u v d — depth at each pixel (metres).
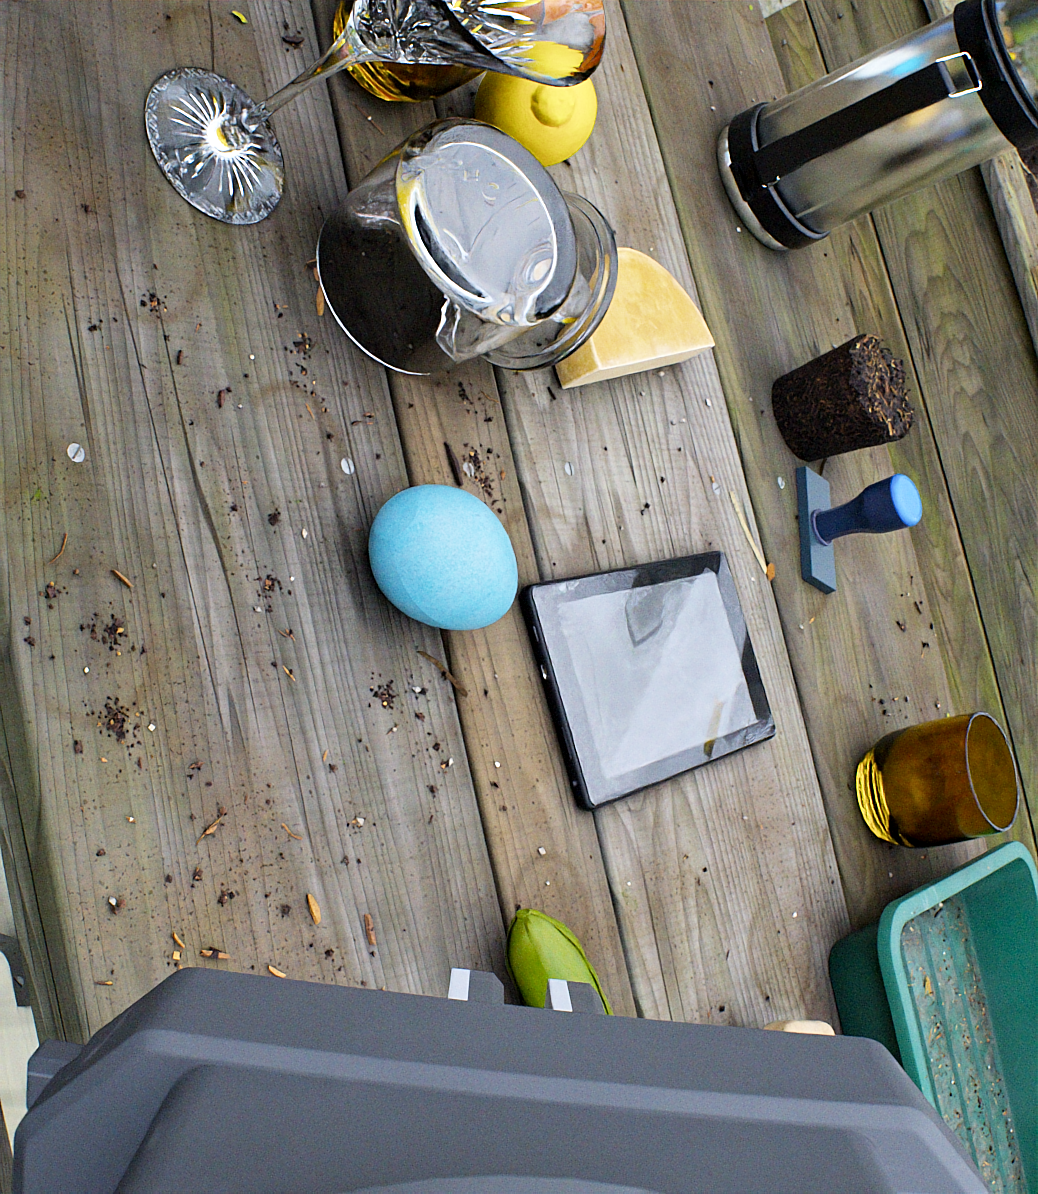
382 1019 0.175
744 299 0.999
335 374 0.675
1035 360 2.118
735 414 0.947
